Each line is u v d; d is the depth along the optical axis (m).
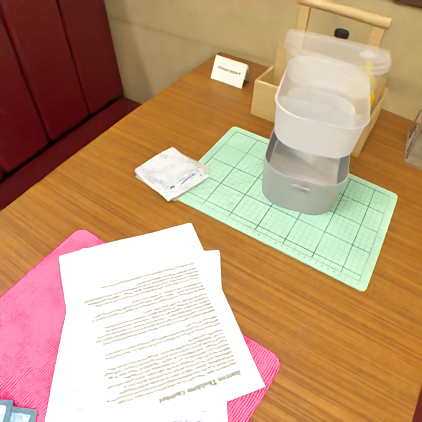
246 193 0.654
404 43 0.748
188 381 0.438
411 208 0.648
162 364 0.451
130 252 0.563
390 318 0.503
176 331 0.481
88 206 0.628
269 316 0.505
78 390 0.424
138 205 0.633
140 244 0.575
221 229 0.604
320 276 0.549
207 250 0.576
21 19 0.902
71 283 0.523
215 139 0.758
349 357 0.465
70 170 0.686
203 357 0.459
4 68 0.915
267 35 0.925
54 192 0.648
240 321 0.499
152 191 0.656
